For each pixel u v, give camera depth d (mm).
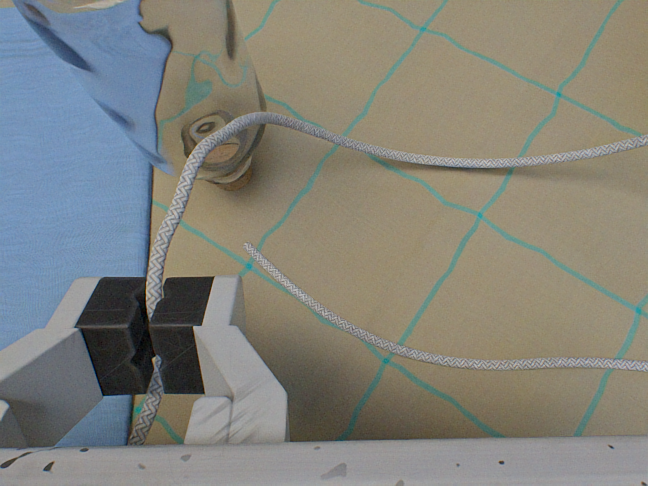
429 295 175
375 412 165
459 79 200
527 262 177
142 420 108
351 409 166
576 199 182
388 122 197
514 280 175
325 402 167
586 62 199
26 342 91
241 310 111
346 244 183
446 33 207
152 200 194
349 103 201
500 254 178
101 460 64
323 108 201
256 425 76
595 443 66
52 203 192
